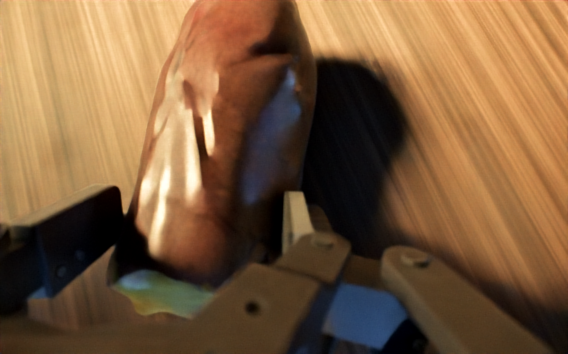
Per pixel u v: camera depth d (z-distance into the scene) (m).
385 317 0.056
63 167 0.143
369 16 0.169
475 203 0.145
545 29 0.171
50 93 0.152
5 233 0.062
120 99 0.153
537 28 0.171
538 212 0.145
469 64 0.164
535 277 0.138
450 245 0.140
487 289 0.136
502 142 0.153
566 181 0.149
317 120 0.153
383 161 0.149
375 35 0.166
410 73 0.161
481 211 0.145
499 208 0.145
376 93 0.158
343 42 0.164
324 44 0.164
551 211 0.146
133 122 0.150
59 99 0.151
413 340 0.056
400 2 0.172
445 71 0.162
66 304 0.129
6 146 0.145
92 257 0.090
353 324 0.059
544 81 0.163
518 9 0.173
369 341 0.059
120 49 0.159
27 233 0.069
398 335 0.056
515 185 0.148
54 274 0.075
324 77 0.159
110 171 0.144
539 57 0.166
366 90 0.158
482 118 0.156
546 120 0.157
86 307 0.129
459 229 0.142
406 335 0.056
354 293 0.057
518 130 0.155
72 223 0.081
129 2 0.166
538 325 0.133
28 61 0.156
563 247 0.142
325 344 0.060
